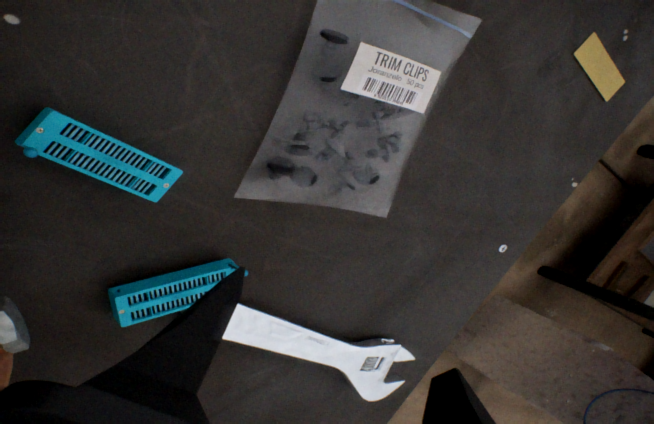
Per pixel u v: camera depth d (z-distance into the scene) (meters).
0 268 0.267
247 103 0.297
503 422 2.603
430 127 0.372
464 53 0.361
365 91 0.303
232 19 0.276
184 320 0.127
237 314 0.340
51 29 0.239
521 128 0.419
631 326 2.898
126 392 0.089
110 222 0.285
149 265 0.306
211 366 0.357
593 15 0.409
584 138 0.464
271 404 0.399
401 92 0.314
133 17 0.253
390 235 0.393
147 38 0.259
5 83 0.238
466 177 0.410
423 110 0.332
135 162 0.264
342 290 0.390
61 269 0.282
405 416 2.180
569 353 1.890
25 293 0.277
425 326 0.456
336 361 0.398
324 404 0.429
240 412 0.386
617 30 0.429
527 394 1.870
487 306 2.153
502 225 0.455
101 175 0.259
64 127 0.240
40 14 0.235
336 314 0.397
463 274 0.454
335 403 0.435
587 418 1.740
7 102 0.241
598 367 1.818
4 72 0.236
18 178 0.255
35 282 0.278
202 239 0.316
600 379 1.792
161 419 0.086
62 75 0.247
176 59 0.269
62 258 0.280
